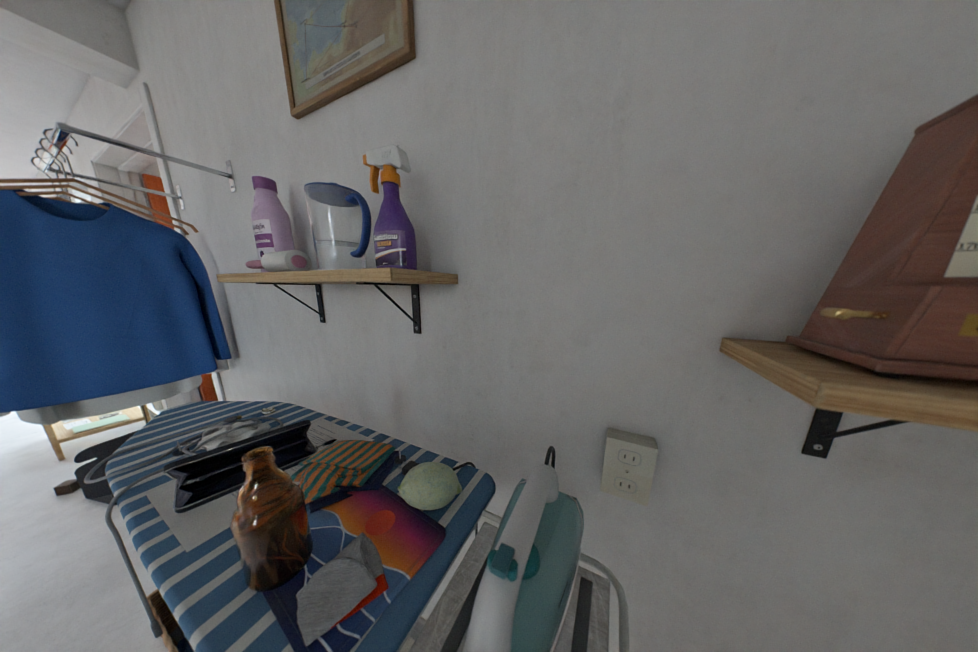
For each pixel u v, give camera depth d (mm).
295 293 810
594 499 487
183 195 1037
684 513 420
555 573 275
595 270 407
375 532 370
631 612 500
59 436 1711
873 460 311
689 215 342
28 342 699
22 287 685
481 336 529
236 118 765
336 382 806
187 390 1037
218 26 716
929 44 240
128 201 716
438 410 628
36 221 691
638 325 395
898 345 184
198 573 317
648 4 319
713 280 344
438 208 514
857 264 233
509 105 416
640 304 388
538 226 433
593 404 452
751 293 330
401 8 450
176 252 922
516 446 544
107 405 884
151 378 897
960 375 169
